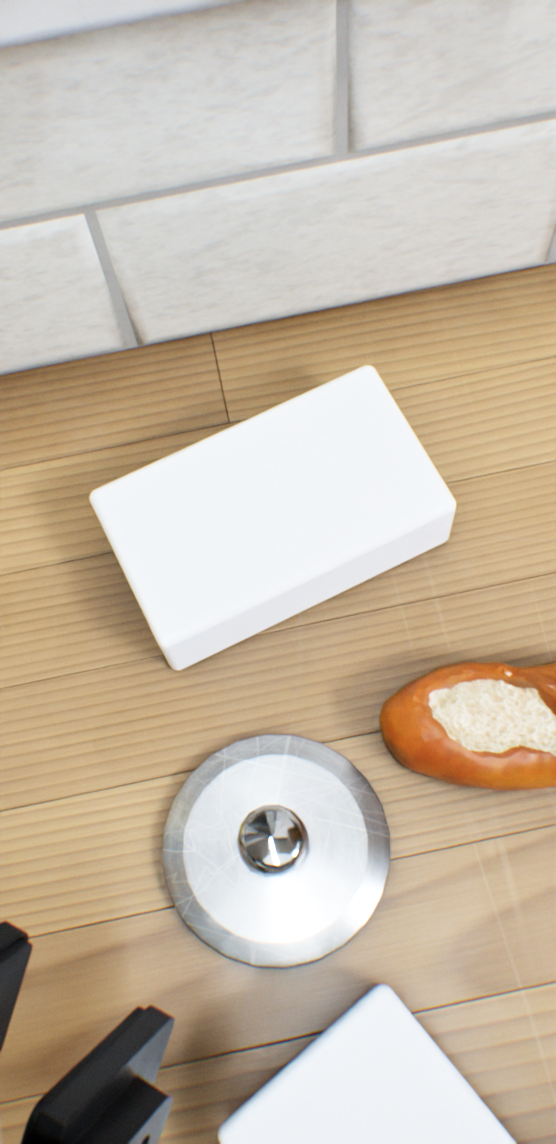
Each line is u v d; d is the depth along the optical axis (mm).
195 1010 326
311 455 354
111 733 357
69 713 360
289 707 357
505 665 335
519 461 383
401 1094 289
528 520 375
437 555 372
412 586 369
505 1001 323
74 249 347
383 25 290
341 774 342
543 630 361
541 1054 318
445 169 347
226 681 361
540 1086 315
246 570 342
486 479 381
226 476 353
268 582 340
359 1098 289
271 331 406
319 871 331
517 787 332
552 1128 311
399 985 326
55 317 377
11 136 299
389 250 379
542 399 391
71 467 391
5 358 393
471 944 329
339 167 338
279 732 354
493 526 375
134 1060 205
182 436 393
